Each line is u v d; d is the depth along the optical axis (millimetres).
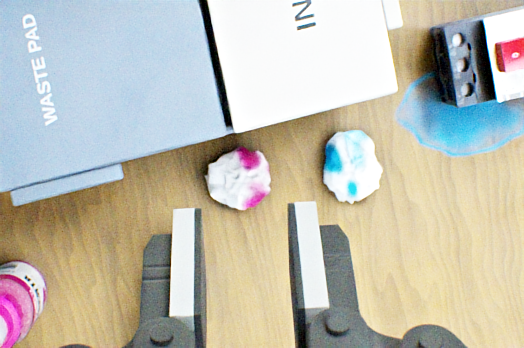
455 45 686
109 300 735
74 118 596
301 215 265
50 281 733
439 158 733
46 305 734
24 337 674
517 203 738
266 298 739
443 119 730
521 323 746
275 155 730
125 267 734
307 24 593
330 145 722
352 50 596
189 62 595
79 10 590
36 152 597
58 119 595
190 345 232
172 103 596
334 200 734
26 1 589
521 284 743
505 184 736
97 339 738
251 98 596
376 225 736
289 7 592
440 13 724
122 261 733
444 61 696
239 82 595
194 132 598
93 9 590
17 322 643
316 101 598
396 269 740
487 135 733
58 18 590
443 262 740
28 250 731
